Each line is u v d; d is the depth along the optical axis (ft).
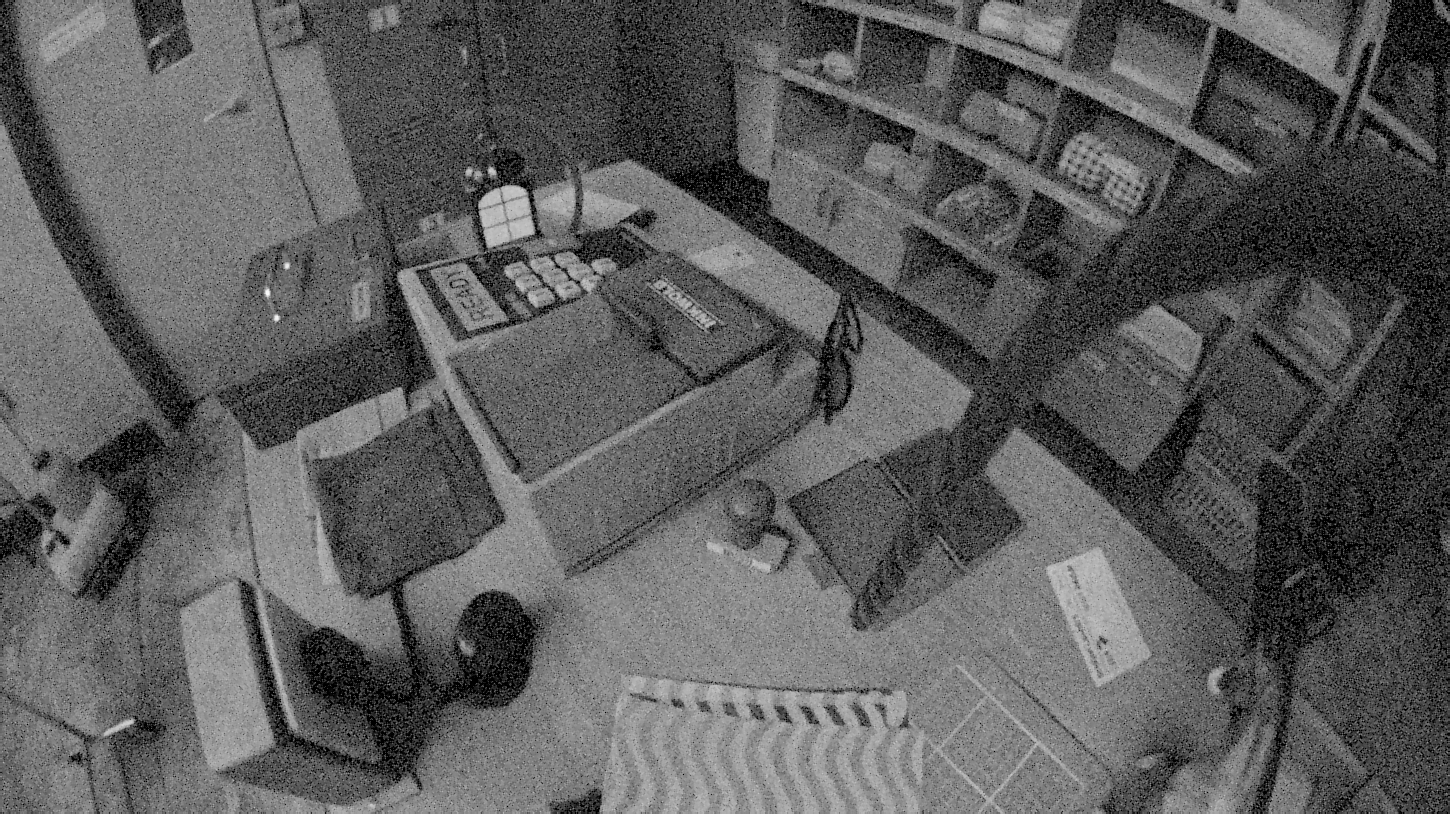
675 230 2.144
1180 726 0.817
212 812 2.326
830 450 1.420
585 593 1.144
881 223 6.041
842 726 0.921
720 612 1.121
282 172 4.465
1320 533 0.774
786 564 1.200
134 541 3.871
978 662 1.005
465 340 1.134
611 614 1.112
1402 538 0.527
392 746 0.850
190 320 4.869
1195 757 0.752
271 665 0.609
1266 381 4.425
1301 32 2.192
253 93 3.769
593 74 4.757
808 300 1.845
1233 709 0.794
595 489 1.016
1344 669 2.735
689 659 1.047
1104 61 3.918
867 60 5.293
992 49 3.946
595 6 4.300
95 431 4.017
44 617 2.892
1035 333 0.234
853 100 5.523
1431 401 0.458
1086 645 1.005
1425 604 2.715
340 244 1.648
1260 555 1.062
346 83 3.406
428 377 1.586
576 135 5.076
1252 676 0.494
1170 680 0.904
